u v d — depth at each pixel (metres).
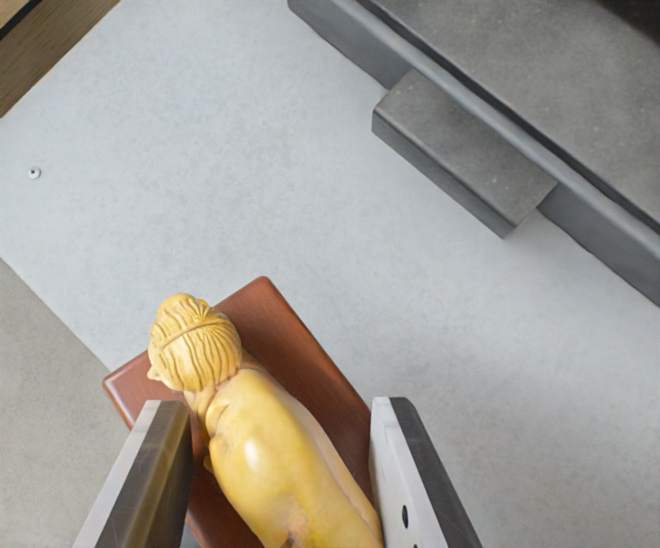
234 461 0.097
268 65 0.290
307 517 0.097
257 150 0.283
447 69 0.224
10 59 0.371
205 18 0.298
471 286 0.263
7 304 1.081
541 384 0.253
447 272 0.265
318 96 0.285
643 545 0.239
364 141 0.279
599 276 0.259
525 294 0.260
